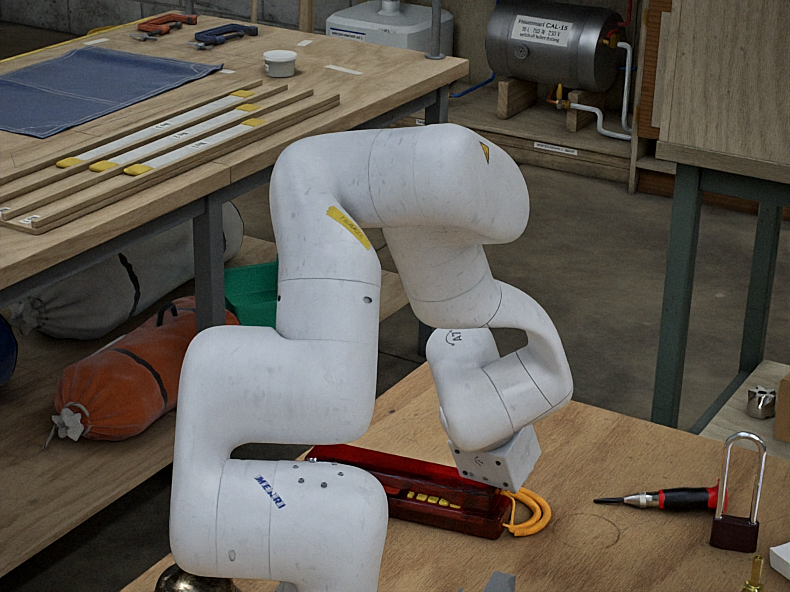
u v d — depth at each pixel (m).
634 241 4.739
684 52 2.659
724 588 1.611
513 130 5.397
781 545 1.653
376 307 1.208
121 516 3.194
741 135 2.657
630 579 1.623
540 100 5.761
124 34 3.805
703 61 2.647
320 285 1.181
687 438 1.915
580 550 1.673
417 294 1.409
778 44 2.567
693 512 1.751
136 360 3.099
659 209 5.015
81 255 2.623
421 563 1.643
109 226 2.597
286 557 1.154
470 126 5.476
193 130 3.007
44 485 2.923
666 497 1.741
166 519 3.187
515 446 1.643
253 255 4.038
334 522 1.149
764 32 2.572
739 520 1.671
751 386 3.379
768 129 2.628
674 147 2.729
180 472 1.162
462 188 1.217
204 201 2.906
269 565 1.161
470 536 1.694
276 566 1.160
